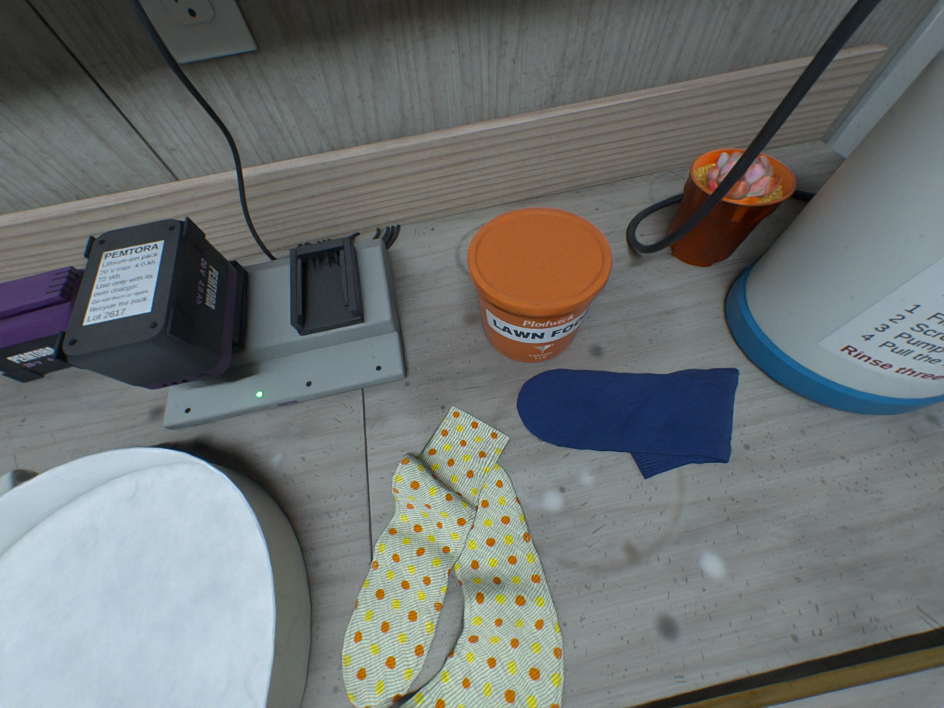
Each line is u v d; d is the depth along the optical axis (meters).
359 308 0.326
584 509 0.275
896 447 0.279
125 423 0.348
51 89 0.306
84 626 0.259
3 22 0.270
